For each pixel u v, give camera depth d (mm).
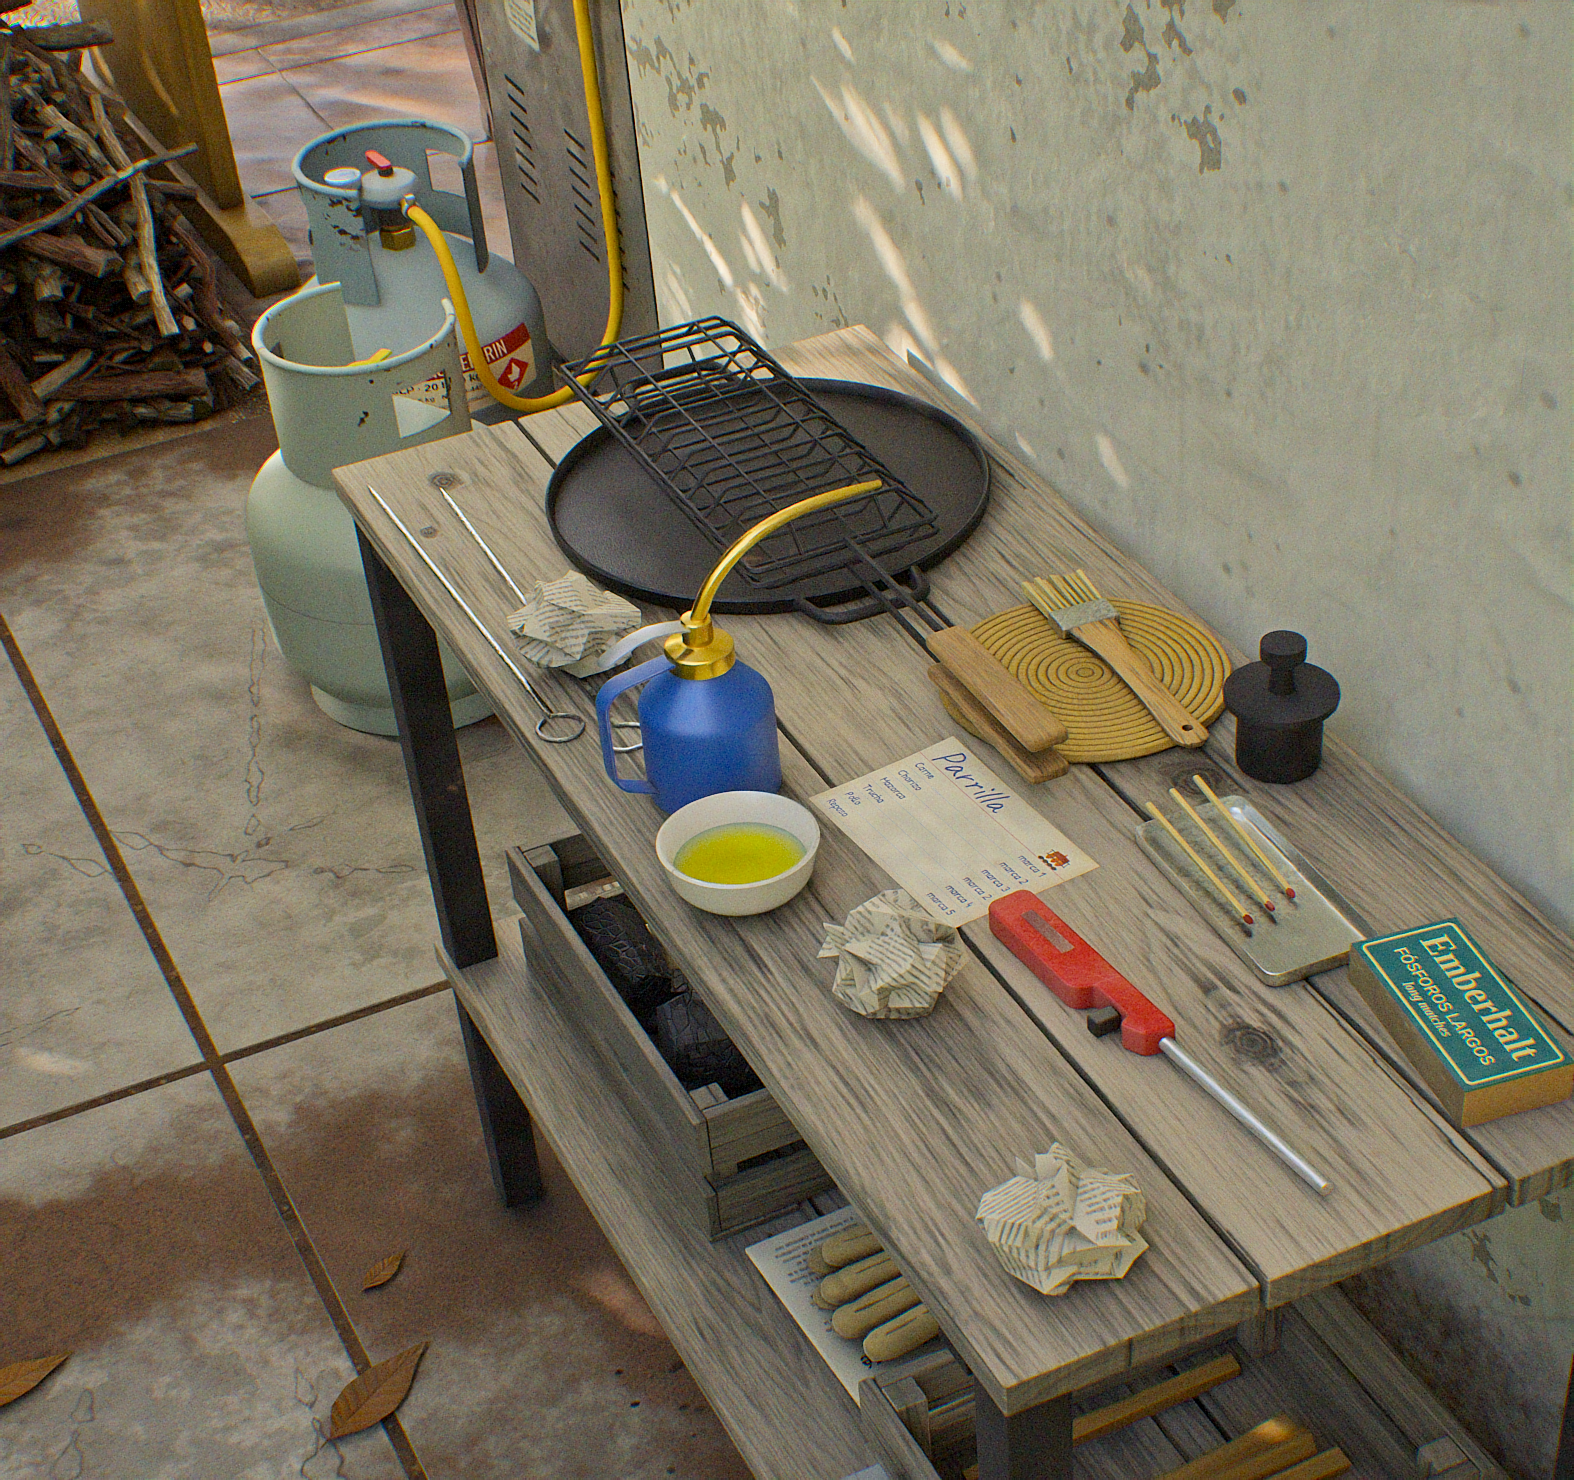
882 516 1800
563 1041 2190
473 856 2204
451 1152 2513
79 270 3454
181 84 3880
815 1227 1990
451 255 3105
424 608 1869
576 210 3319
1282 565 1705
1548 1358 1744
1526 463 1436
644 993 2105
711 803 1598
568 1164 2087
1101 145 1730
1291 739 1613
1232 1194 1378
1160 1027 1450
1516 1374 1791
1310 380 1601
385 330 3174
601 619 1739
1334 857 1581
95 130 3552
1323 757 1656
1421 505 1540
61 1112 2590
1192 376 1726
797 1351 1922
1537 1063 1400
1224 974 1508
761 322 2382
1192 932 1537
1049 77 1761
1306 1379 1865
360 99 4416
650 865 1614
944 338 2047
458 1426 2261
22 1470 2253
